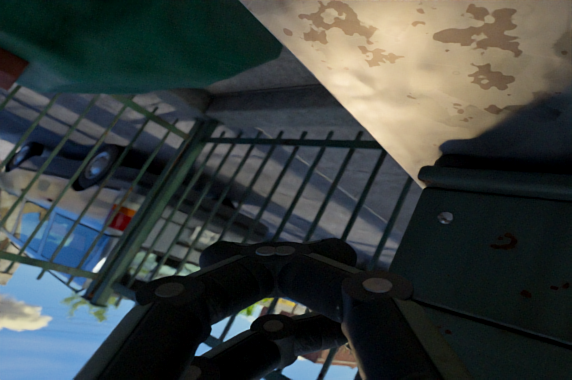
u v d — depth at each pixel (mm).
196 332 94
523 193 181
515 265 169
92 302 1736
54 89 1122
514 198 184
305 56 162
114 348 81
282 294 123
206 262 130
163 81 1069
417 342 78
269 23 149
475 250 182
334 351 1042
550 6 102
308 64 168
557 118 147
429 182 207
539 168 189
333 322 140
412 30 127
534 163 186
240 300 110
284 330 135
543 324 153
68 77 944
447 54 133
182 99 1899
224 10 1104
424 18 120
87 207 1740
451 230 193
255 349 127
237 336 134
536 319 155
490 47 123
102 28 926
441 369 71
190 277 110
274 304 1228
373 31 134
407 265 196
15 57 903
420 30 126
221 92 1930
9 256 1547
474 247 183
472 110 160
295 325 138
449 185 202
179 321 92
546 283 159
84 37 916
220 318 107
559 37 110
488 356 158
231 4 1110
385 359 76
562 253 162
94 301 1727
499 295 166
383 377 73
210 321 106
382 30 132
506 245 176
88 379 72
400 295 96
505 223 181
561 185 167
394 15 123
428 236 198
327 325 139
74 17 917
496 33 117
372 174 1286
